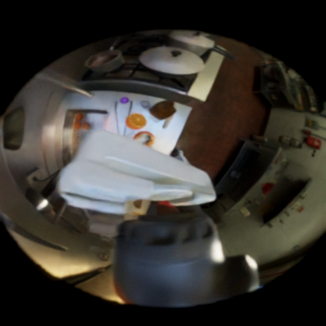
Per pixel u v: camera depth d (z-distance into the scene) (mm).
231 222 1695
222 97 1039
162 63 144
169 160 125
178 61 136
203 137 1442
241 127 1414
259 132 1518
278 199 944
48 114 184
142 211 853
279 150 764
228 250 1225
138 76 370
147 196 78
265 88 583
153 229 53
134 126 360
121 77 227
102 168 63
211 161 1746
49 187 367
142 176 88
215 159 1736
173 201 133
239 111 1211
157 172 103
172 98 463
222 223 1886
